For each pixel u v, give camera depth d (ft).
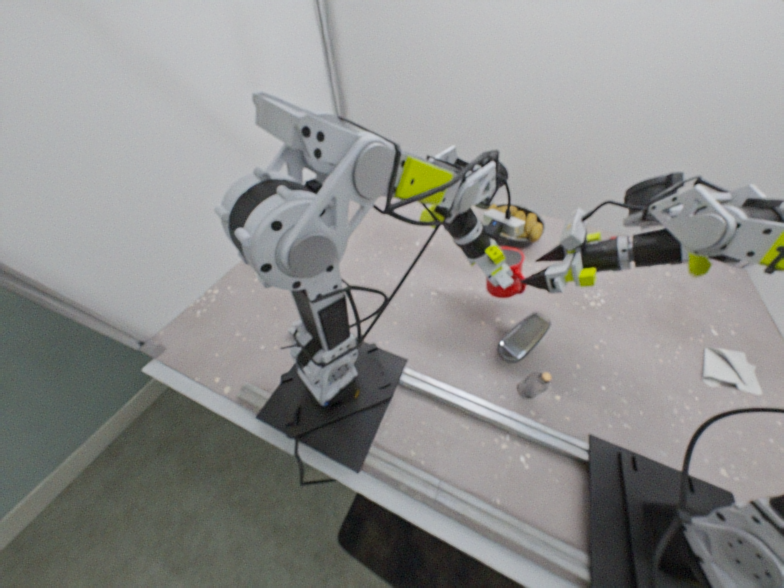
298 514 3.273
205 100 1.770
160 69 1.511
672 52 1.780
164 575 2.929
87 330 3.047
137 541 3.093
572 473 1.492
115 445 3.686
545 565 1.262
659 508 1.207
